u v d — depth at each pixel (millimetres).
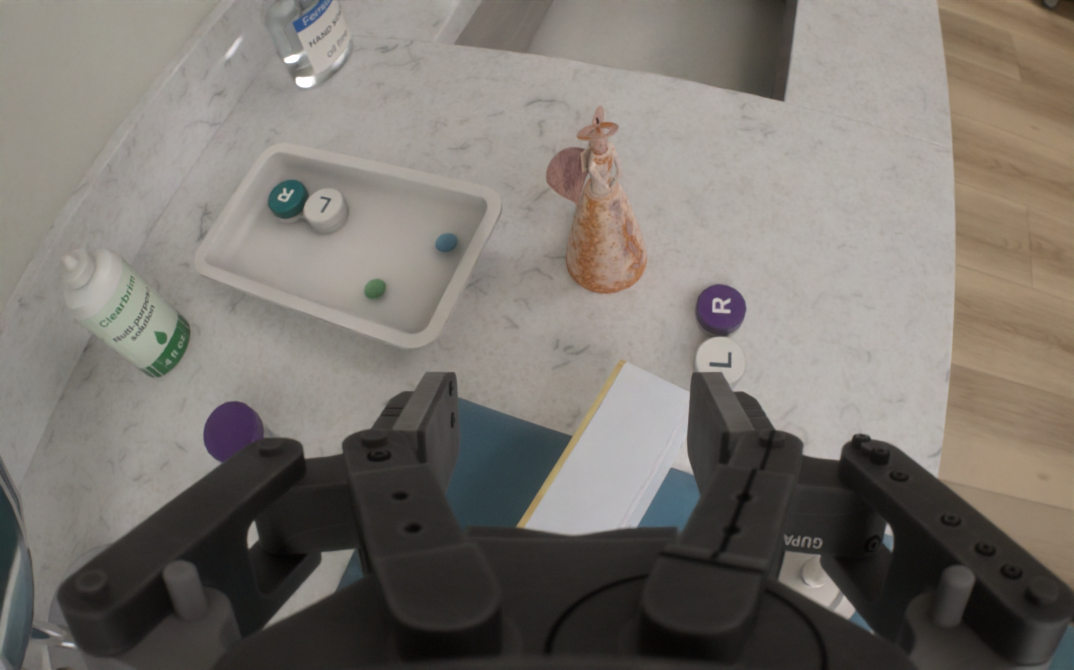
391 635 70
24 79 361
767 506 87
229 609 84
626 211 379
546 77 518
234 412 356
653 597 67
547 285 430
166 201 512
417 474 100
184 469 402
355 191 484
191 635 78
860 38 504
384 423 143
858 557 109
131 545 85
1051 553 908
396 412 149
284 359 430
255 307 453
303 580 117
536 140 488
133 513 391
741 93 486
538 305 424
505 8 672
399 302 435
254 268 465
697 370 375
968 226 1244
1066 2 1567
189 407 423
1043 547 917
